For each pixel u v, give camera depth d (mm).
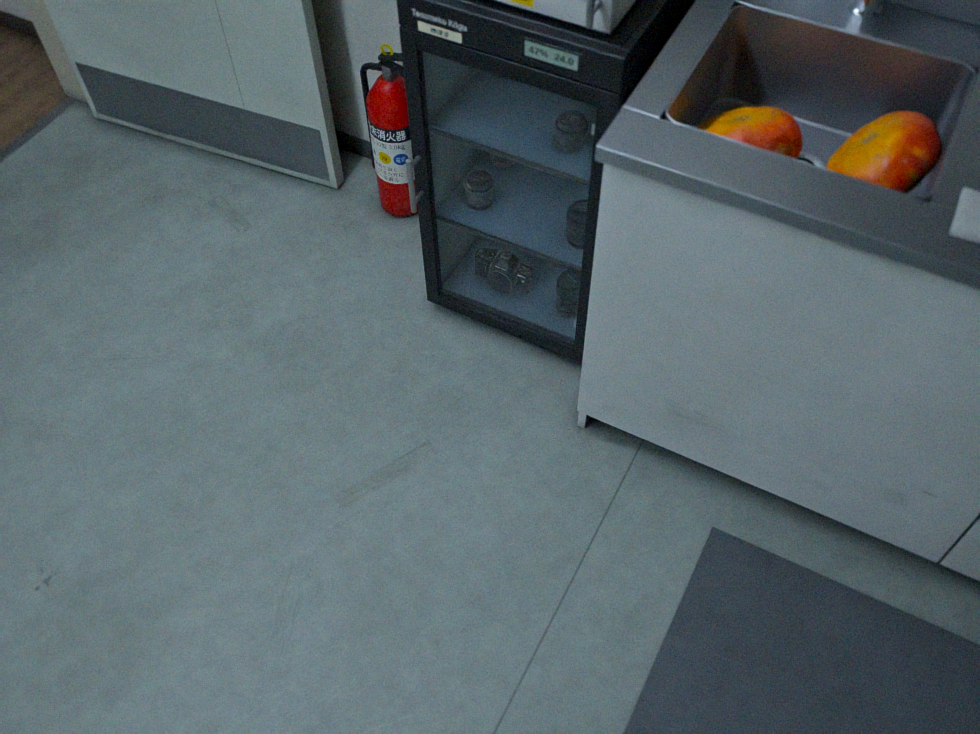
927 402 1476
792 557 1872
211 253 2390
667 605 1817
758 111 1539
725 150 1370
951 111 1535
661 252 1517
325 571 1872
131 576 1873
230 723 1701
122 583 1864
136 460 2032
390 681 1740
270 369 2170
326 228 2435
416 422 2077
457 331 2226
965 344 1355
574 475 1991
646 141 1385
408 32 1647
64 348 2217
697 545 1891
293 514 1948
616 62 1482
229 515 1949
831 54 1574
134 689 1740
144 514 1954
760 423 1717
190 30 2272
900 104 1579
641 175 1382
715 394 1718
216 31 2239
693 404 1772
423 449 2035
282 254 2383
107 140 2655
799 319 1478
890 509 1717
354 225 2439
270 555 1894
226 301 2294
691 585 1838
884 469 1643
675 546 1890
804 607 1807
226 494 1978
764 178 1334
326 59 2385
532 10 1528
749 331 1553
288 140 2435
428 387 2132
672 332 1649
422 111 1777
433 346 2201
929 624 1783
